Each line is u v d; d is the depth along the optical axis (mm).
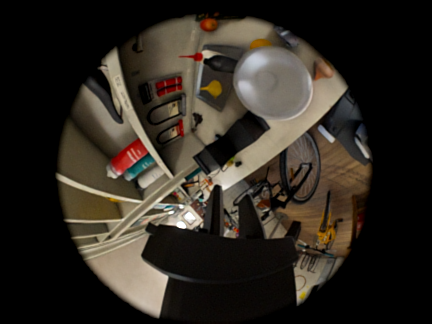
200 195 2334
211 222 54
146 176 404
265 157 367
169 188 677
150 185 505
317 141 506
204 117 503
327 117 264
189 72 277
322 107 84
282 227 1715
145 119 345
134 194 392
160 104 320
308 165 492
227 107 345
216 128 494
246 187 1968
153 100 295
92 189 105
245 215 83
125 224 447
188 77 302
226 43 104
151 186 504
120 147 319
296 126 188
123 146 334
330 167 457
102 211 214
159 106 321
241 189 1940
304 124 162
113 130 225
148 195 477
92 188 106
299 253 1568
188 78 309
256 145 368
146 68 135
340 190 362
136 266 573
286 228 1663
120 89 60
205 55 129
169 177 555
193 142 698
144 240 1375
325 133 323
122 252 571
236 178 667
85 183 79
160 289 443
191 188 1960
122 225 445
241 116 329
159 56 119
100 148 203
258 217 71
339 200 377
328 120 251
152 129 432
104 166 212
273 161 1153
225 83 257
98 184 142
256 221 66
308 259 975
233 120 373
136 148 232
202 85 331
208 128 548
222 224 54
